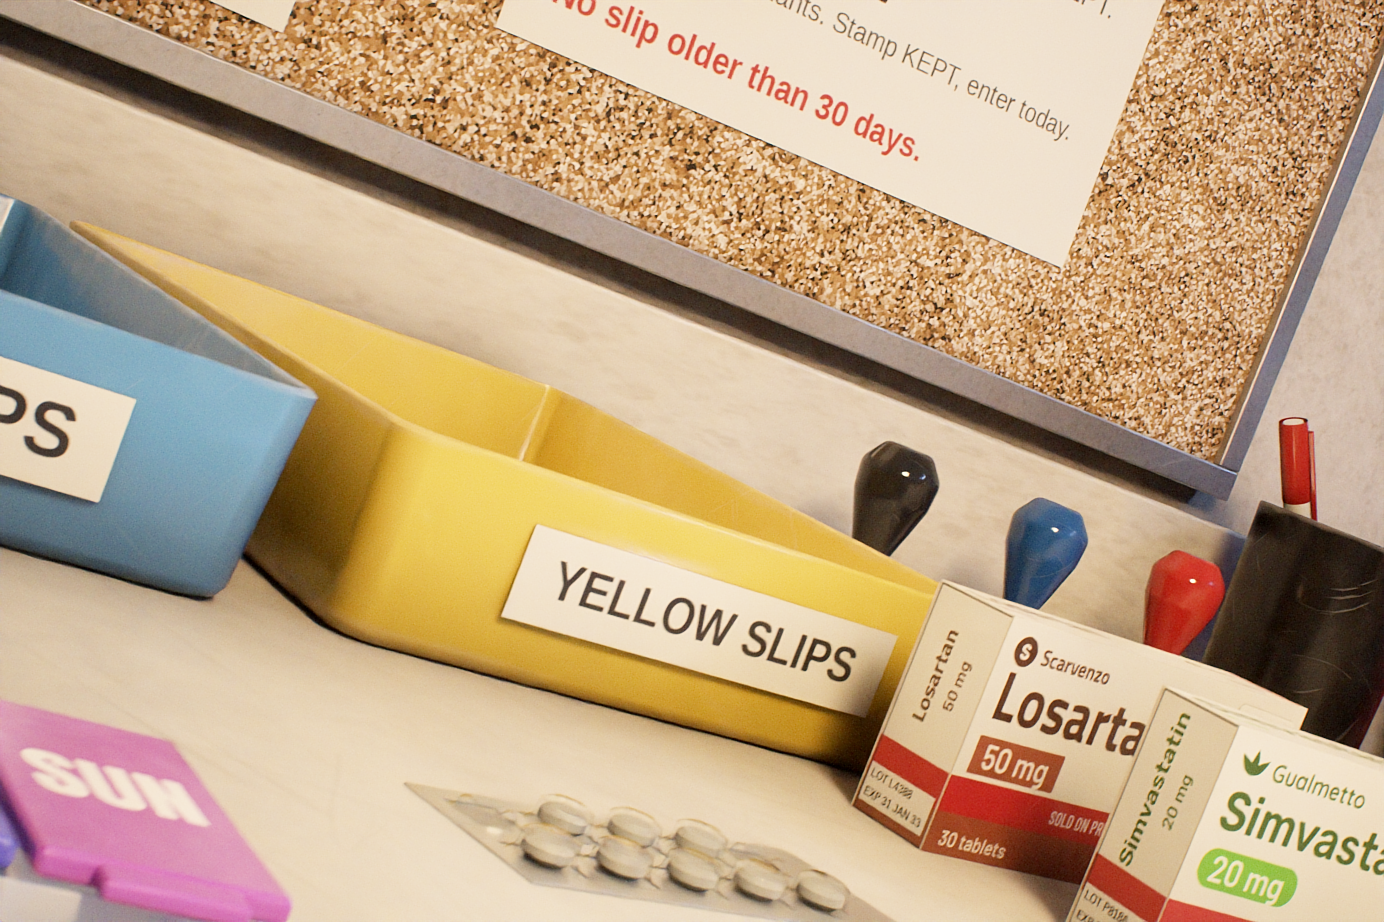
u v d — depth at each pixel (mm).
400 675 448
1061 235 852
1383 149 940
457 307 732
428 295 726
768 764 506
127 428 422
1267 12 874
